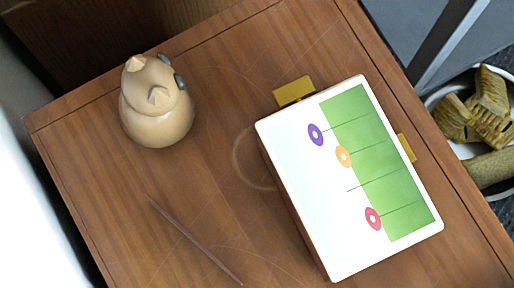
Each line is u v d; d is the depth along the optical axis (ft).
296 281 1.893
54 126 1.987
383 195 1.704
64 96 2.007
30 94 2.750
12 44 3.024
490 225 1.926
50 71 3.140
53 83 3.756
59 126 1.987
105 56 3.300
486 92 4.954
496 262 1.904
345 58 2.032
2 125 1.941
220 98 2.005
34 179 1.965
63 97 2.006
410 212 1.695
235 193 1.945
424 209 1.696
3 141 1.846
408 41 4.652
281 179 1.718
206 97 2.006
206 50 2.037
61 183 1.951
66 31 2.889
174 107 1.790
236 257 1.907
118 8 2.946
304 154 1.726
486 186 5.141
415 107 2.000
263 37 2.046
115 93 2.009
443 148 1.973
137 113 1.764
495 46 4.645
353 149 1.729
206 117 1.993
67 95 2.007
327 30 2.051
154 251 1.910
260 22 2.056
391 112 1.996
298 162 1.722
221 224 1.926
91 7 2.821
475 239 1.917
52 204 2.019
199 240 1.917
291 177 1.713
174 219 1.929
